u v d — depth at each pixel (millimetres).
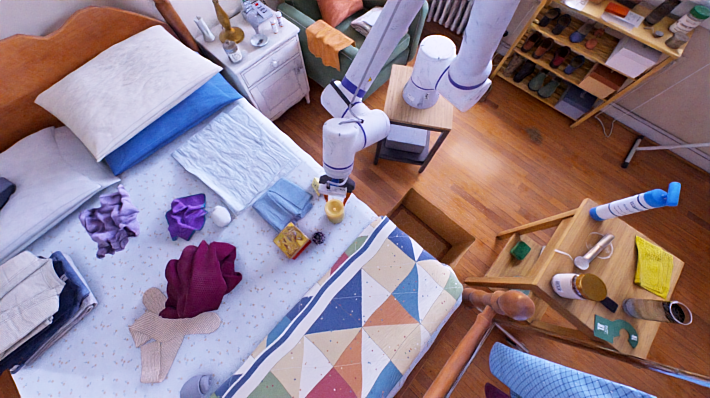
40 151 960
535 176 1689
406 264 886
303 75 1658
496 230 1550
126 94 902
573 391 449
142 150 1001
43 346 792
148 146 1009
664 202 717
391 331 806
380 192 1651
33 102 996
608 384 410
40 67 947
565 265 860
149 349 807
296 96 1748
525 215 1585
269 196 974
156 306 856
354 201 1006
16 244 869
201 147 1094
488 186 1663
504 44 1960
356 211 983
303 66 1602
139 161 1022
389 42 637
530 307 634
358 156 1755
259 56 1290
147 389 767
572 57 1709
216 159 1071
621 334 779
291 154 1080
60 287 767
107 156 973
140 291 877
